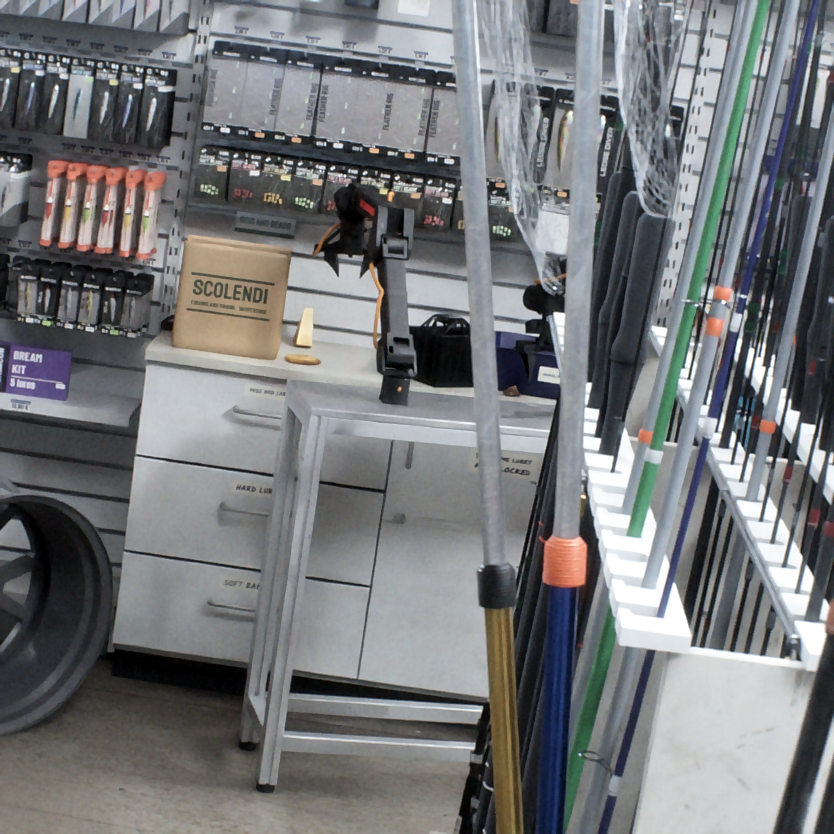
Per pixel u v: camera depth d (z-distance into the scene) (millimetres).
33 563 5400
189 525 5543
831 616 1389
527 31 5731
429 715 5385
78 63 5600
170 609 5585
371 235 5151
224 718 5509
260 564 5556
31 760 5036
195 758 5208
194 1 5739
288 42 5753
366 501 5518
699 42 5723
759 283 3201
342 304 5880
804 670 2264
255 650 5257
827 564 2359
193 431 5497
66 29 5762
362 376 5477
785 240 4022
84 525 5196
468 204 2025
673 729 2279
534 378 5521
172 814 4849
